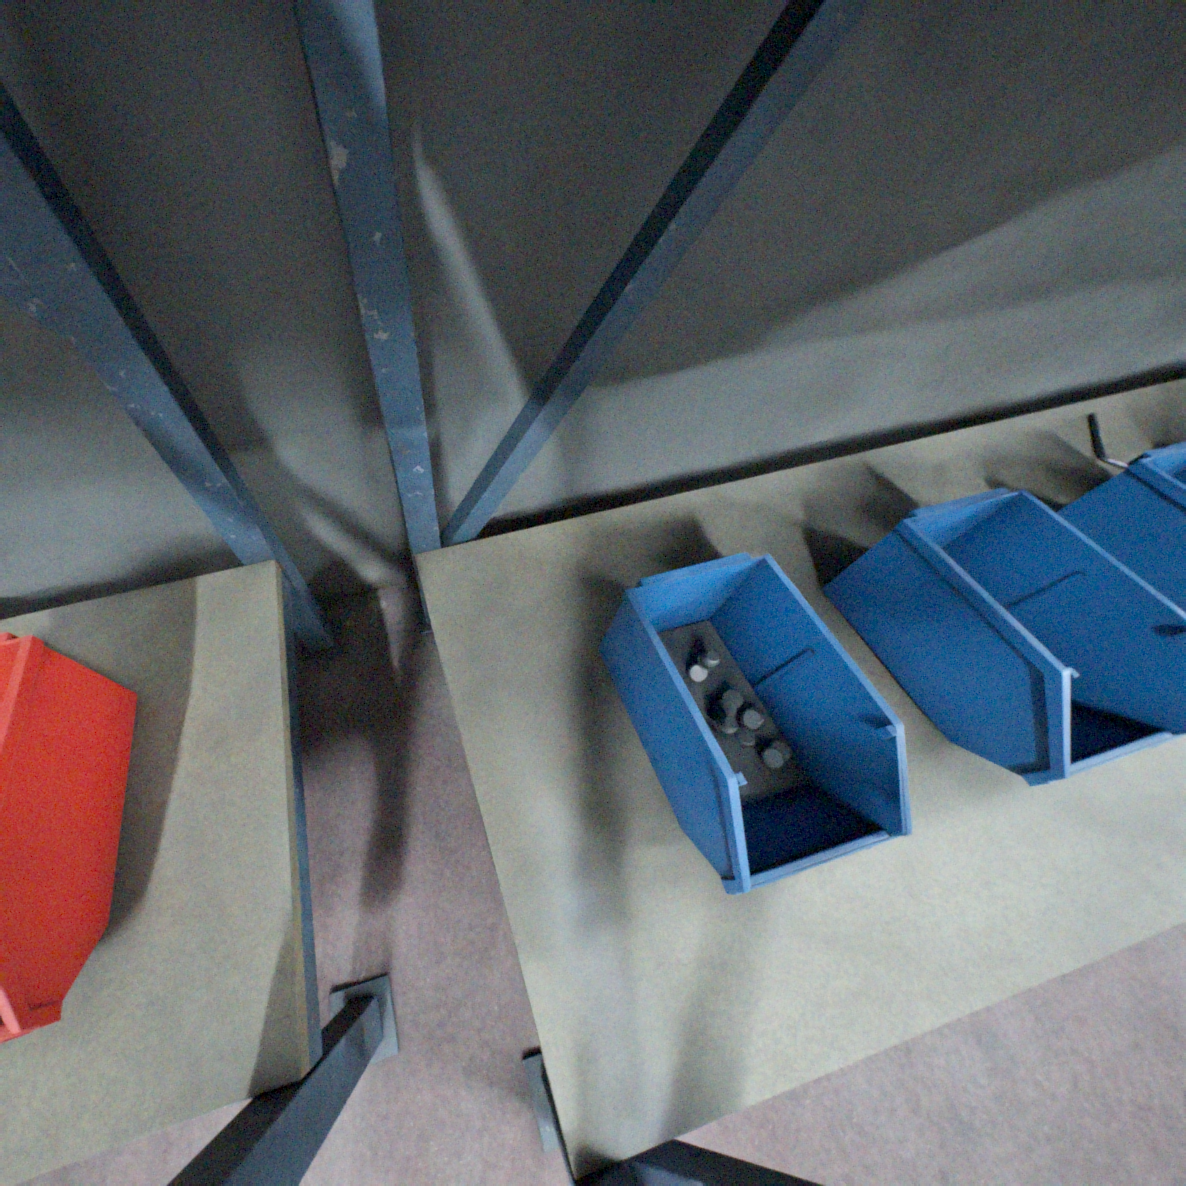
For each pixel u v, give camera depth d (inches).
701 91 14.00
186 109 11.57
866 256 20.24
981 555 19.25
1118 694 16.33
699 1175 11.14
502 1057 18.85
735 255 18.59
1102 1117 17.61
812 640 14.99
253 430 19.29
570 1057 13.14
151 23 10.39
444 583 22.04
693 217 13.52
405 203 14.33
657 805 16.62
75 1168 17.46
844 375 26.23
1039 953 14.16
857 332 23.79
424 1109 18.10
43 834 11.90
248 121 12.02
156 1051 11.94
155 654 18.13
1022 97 16.56
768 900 15.03
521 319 18.42
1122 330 29.76
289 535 24.96
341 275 15.48
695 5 12.45
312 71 9.16
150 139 11.82
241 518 18.20
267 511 23.15
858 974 13.98
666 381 23.09
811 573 21.90
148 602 19.46
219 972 12.78
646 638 14.81
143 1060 11.86
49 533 20.80
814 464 25.86
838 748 14.99
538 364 20.32
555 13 11.89
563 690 19.03
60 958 11.55
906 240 20.11
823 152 16.31
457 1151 17.49
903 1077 18.30
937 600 16.60
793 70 11.30
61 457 18.06
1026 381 31.67
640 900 15.10
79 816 13.14
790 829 14.98
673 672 13.92
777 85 11.46
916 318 24.08
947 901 14.91
